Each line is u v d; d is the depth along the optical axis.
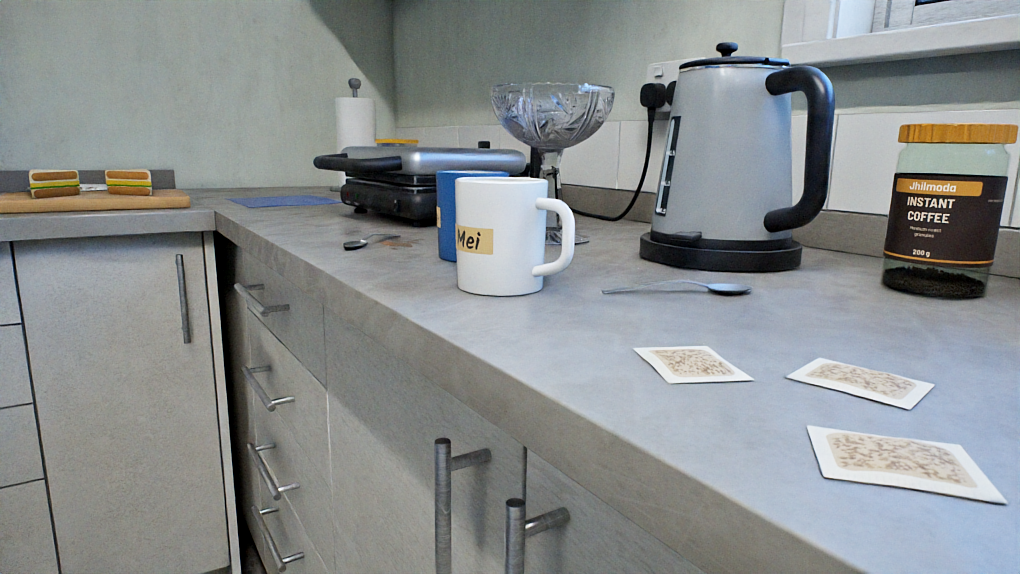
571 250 0.533
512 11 1.403
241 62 1.727
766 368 0.382
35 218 1.046
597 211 1.213
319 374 0.849
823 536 0.217
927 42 0.688
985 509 0.235
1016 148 0.662
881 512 0.232
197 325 1.247
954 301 0.562
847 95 0.810
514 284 0.549
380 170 0.955
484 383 0.391
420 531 0.608
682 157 0.699
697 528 0.256
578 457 0.318
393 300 0.531
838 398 0.338
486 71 1.516
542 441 0.343
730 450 0.277
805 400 0.334
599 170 1.205
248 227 0.962
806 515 0.229
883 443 0.276
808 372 0.372
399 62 1.918
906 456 0.265
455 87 1.649
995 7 0.739
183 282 1.180
